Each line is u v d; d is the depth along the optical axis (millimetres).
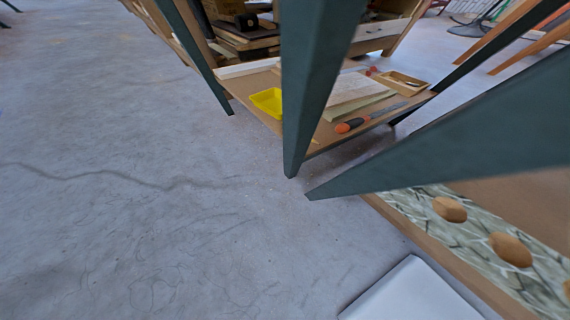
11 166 412
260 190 389
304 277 284
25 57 825
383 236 331
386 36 783
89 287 268
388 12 743
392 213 163
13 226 323
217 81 422
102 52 894
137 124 526
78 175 401
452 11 1977
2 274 275
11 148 449
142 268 286
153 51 924
